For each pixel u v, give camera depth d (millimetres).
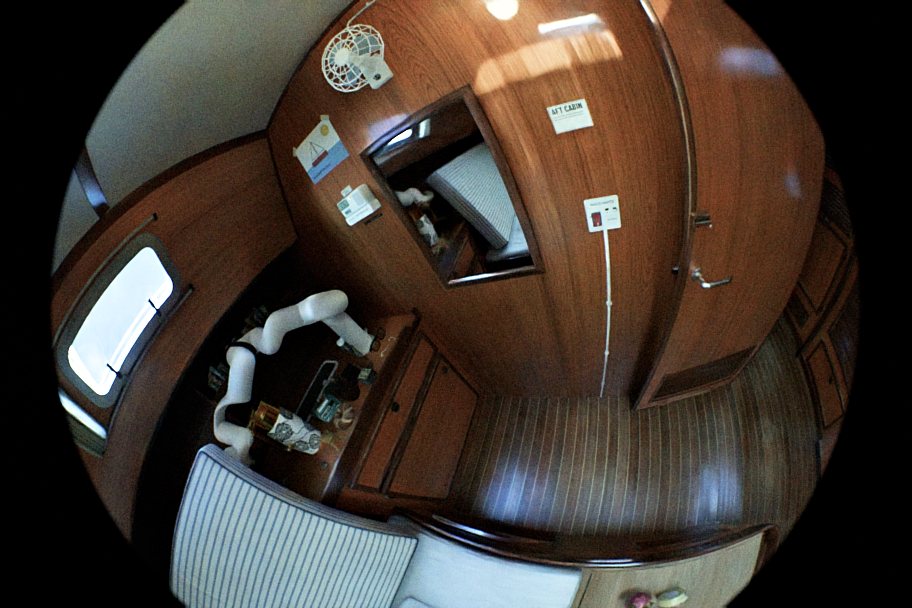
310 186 633
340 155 526
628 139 305
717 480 351
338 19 197
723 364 535
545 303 728
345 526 372
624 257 509
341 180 593
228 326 792
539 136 380
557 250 574
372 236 736
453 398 1125
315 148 516
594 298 644
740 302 326
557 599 204
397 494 687
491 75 305
